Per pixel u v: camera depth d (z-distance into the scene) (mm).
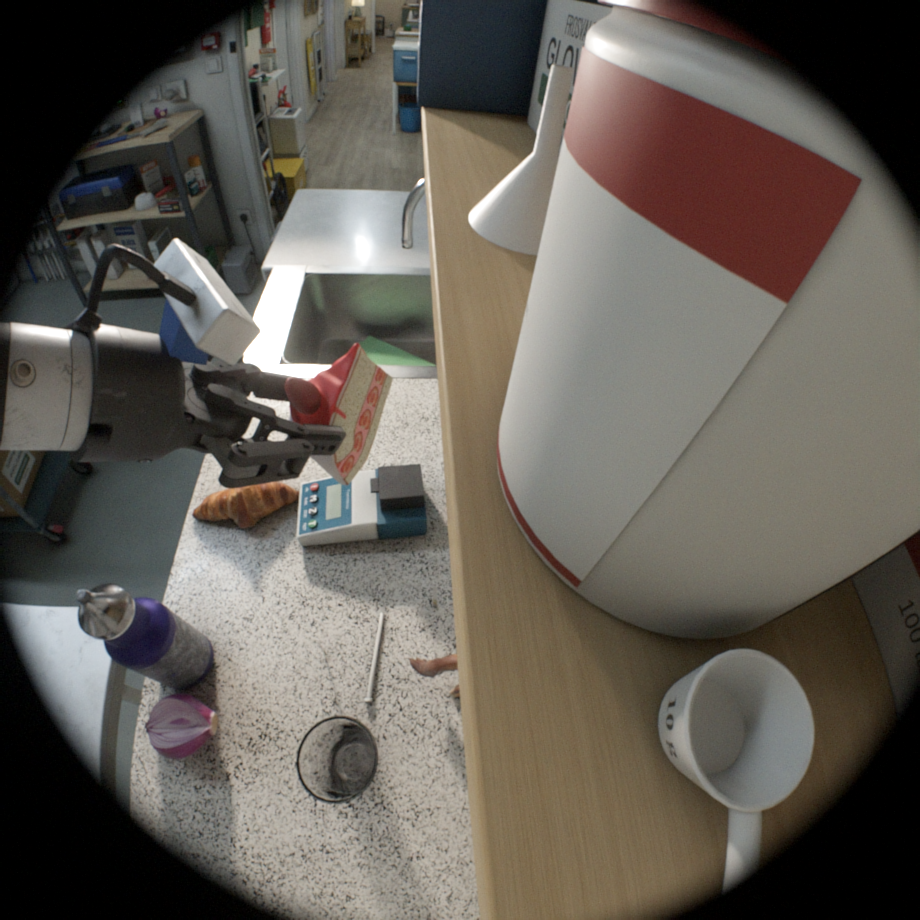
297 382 317
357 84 5995
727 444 66
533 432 107
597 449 86
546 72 362
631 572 101
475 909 389
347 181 3529
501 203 243
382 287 1108
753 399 59
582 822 90
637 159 56
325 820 428
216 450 242
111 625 345
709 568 87
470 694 105
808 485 63
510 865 83
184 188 1841
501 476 138
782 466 63
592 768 97
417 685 529
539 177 233
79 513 1493
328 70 5894
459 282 216
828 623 125
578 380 83
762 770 88
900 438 51
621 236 63
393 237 1240
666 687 110
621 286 66
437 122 394
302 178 3279
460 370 176
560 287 82
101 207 1889
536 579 125
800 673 114
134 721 1122
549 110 212
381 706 509
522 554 130
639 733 102
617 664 113
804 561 77
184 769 435
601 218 66
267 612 560
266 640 539
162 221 2323
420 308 1167
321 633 553
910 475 55
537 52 394
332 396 341
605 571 107
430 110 421
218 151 2088
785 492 66
